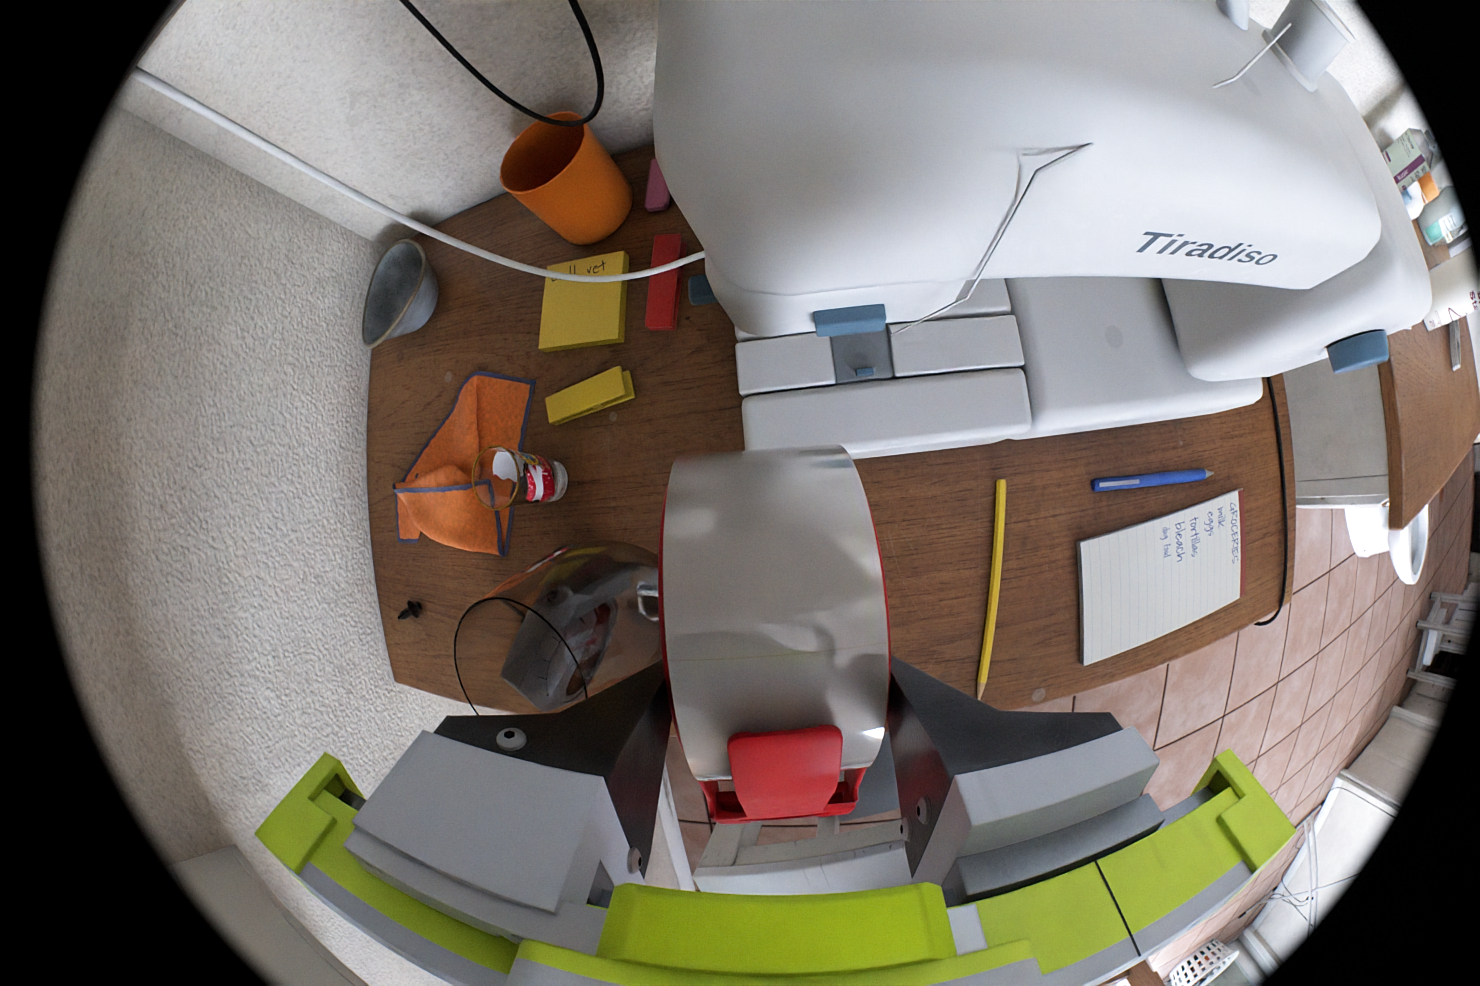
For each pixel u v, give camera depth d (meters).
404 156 0.318
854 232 0.100
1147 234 0.090
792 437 0.271
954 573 0.329
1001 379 0.255
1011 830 0.050
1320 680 0.696
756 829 0.417
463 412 0.393
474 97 0.283
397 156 0.313
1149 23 0.059
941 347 0.262
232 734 0.157
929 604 0.330
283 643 0.263
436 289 0.414
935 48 0.066
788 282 0.125
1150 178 0.070
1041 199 0.083
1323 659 0.709
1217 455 0.296
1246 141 0.055
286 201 0.280
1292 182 0.054
